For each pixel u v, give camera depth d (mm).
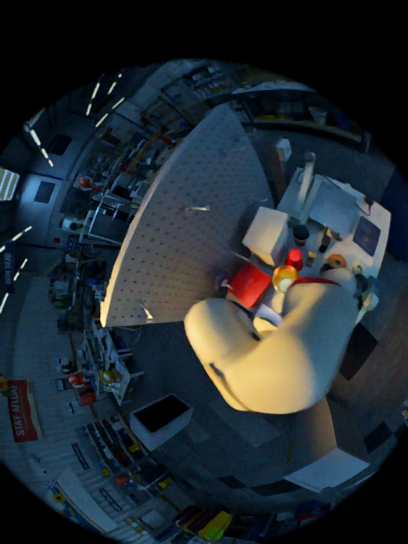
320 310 103
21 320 3649
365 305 234
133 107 1608
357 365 705
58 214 5728
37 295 5373
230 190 304
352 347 773
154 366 2428
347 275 148
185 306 504
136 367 2796
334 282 155
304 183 292
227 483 1326
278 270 418
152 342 2451
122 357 2684
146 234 253
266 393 88
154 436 1221
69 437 2041
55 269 7879
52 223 5879
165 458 2243
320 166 753
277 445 1062
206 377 1766
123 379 2549
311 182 335
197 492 1709
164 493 1776
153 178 1344
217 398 1649
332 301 109
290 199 461
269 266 515
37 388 2466
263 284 464
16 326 3251
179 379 2055
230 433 1480
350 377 734
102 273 4050
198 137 158
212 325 173
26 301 4488
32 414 1667
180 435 2048
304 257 457
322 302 112
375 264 247
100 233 2279
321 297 121
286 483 739
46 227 5680
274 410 87
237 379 126
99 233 2254
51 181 3958
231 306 204
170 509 1246
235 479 1262
